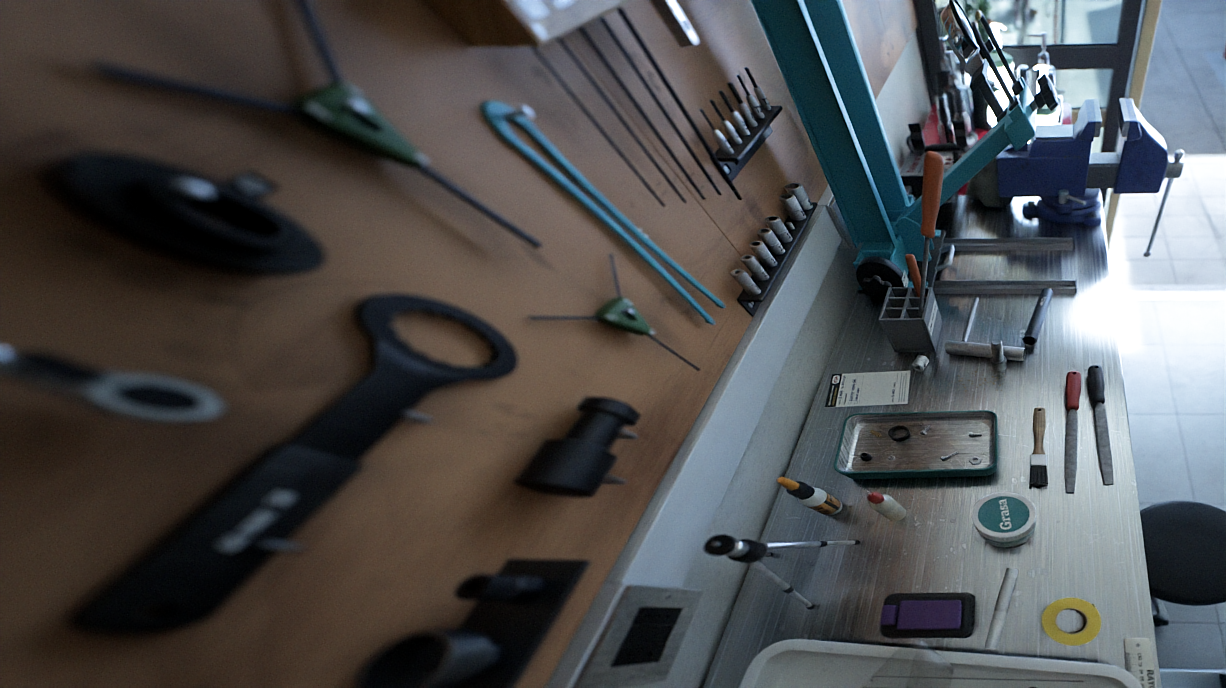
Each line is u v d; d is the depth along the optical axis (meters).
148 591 0.157
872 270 0.674
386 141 0.206
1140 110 3.273
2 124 0.137
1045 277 0.798
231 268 0.169
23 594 0.141
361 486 0.211
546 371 0.290
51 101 0.143
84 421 0.150
